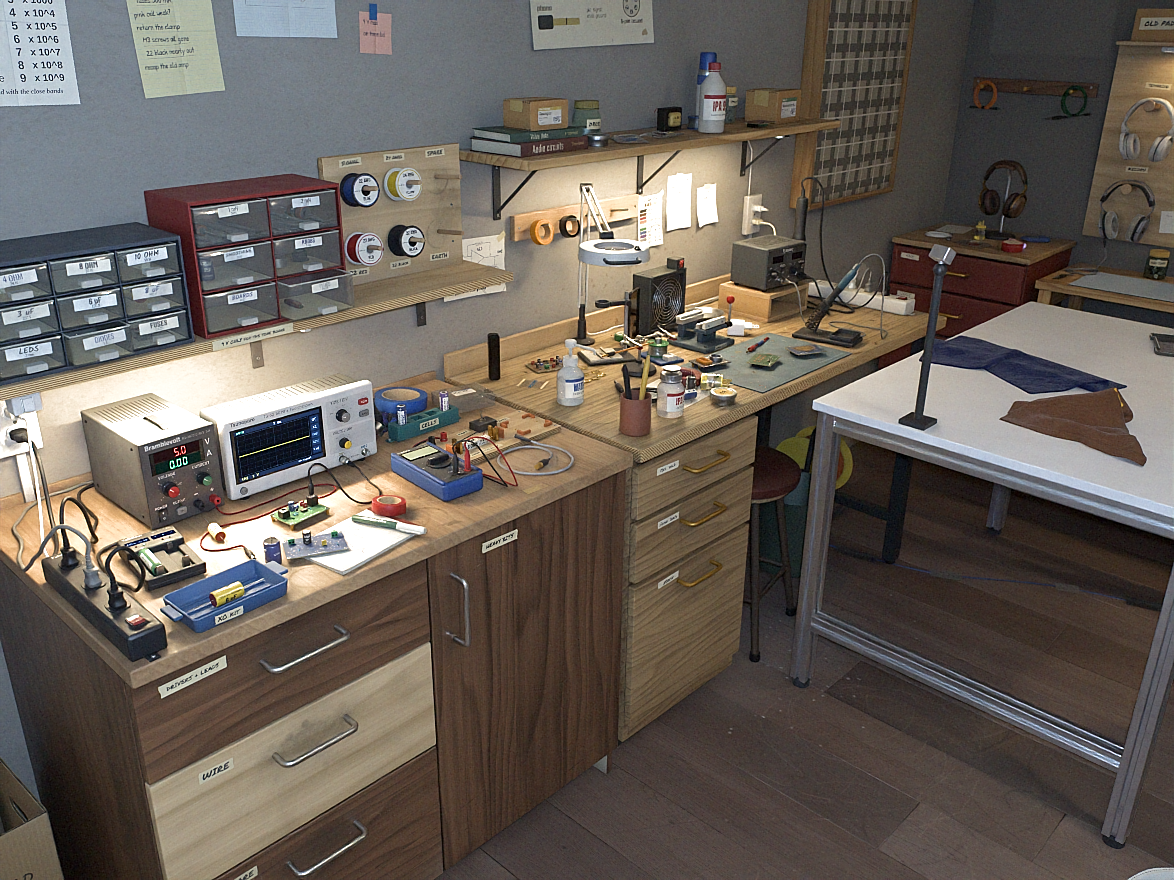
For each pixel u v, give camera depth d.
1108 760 2.080
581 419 2.150
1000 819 2.193
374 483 1.855
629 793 2.254
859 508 3.215
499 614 1.854
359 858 1.763
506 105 2.202
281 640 1.510
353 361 2.206
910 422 2.181
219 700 1.459
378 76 2.058
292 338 2.081
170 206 1.611
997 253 3.560
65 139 1.668
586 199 2.400
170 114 1.780
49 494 1.789
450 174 2.016
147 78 1.733
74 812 1.768
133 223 1.655
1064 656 2.747
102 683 1.427
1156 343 2.720
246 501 1.783
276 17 1.869
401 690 1.724
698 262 3.008
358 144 2.068
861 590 3.049
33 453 1.769
